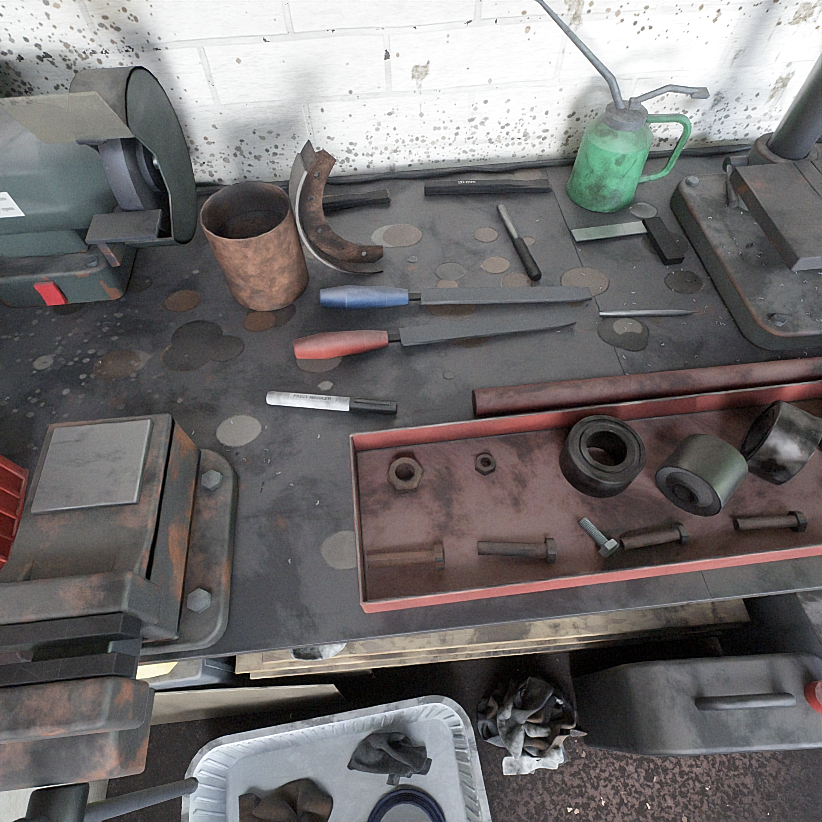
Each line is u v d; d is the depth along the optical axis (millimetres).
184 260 680
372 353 595
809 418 459
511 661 1344
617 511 488
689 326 607
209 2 581
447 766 1225
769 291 590
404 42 635
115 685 307
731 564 454
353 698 1307
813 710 908
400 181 758
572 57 669
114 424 431
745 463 455
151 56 620
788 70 712
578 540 475
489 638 1007
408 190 747
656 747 906
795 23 661
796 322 566
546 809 1184
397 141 741
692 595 451
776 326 563
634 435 487
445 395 563
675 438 527
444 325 599
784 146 604
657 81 706
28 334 619
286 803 1174
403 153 758
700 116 756
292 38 619
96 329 621
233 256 556
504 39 643
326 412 555
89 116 480
